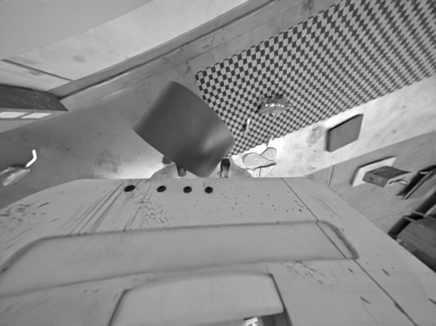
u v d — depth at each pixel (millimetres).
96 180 75
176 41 271
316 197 72
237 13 273
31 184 470
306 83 443
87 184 71
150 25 212
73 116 383
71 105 354
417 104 569
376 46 426
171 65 350
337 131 553
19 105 230
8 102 221
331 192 77
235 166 114
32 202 58
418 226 3087
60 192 64
